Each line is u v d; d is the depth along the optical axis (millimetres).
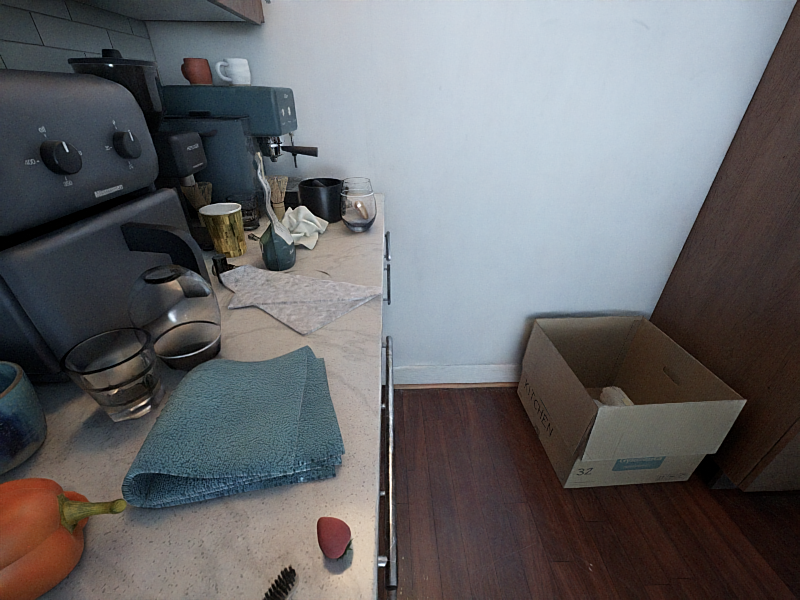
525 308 1460
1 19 583
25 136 314
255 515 277
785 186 986
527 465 1305
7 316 338
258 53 977
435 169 1156
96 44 773
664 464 1192
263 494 291
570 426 1154
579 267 1367
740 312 1117
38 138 326
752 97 1073
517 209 1236
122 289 425
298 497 289
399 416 1500
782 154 993
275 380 375
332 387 398
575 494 1212
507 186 1193
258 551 255
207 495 284
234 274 610
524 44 987
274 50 974
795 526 1126
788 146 978
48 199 338
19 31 611
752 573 1014
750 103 1079
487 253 1322
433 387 1643
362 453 325
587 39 985
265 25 945
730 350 1151
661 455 1131
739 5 957
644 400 1445
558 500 1193
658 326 1458
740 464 1123
